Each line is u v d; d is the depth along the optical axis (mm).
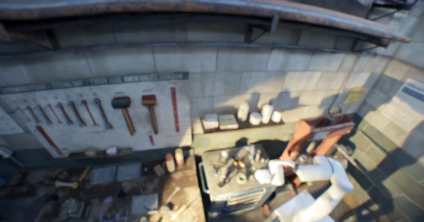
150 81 944
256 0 728
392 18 1068
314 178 746
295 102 1434
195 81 1060
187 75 978
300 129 1239
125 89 935
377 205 1574
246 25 900
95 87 876
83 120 992
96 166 1333
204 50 938
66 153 1135
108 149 1173
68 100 877
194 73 1023
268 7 682
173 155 1484
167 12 612
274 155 1988
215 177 1315
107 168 1309
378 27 890
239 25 892
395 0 779
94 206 1052
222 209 1457
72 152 1144
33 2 462
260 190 1352
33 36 648
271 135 1681
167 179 1312
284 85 1266
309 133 1146
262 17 710
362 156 1785
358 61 1257
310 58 1155
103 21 560
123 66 882
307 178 760
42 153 1119
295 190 2170
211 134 1121
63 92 837
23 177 1122
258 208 1762
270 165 871
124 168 1351
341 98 1581
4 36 443
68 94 854
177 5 569
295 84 1287
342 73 1338
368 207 1682
